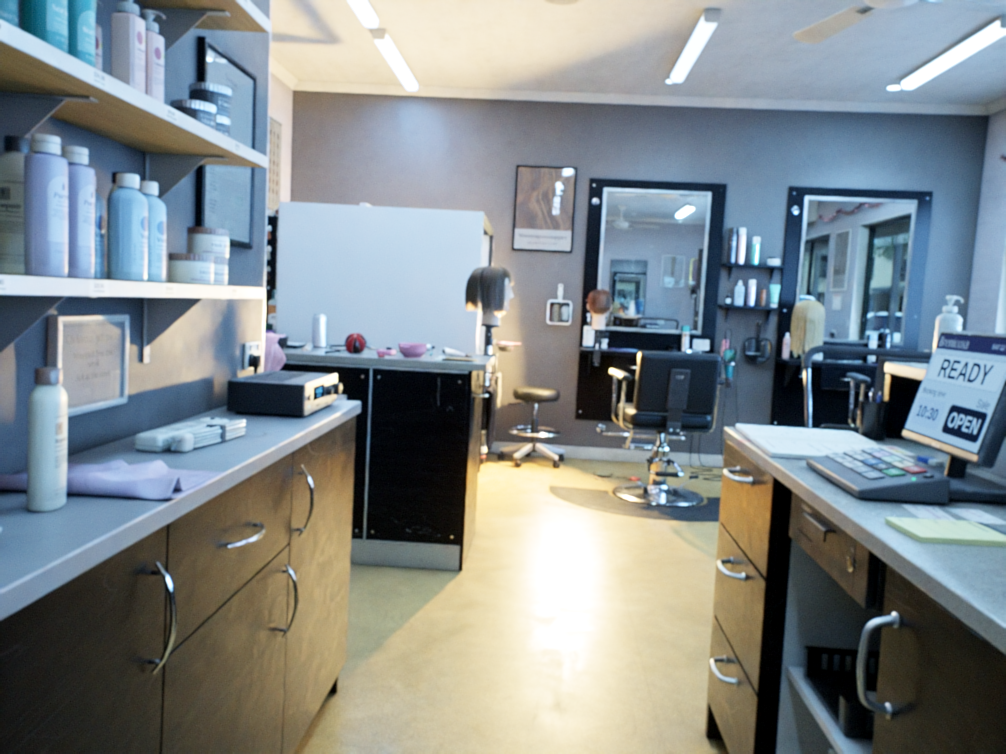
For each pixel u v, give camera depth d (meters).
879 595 1.312
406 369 3.583
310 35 5.164
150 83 1.403
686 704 2.540
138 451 1.564
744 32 4.696
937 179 6.145
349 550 2.453
